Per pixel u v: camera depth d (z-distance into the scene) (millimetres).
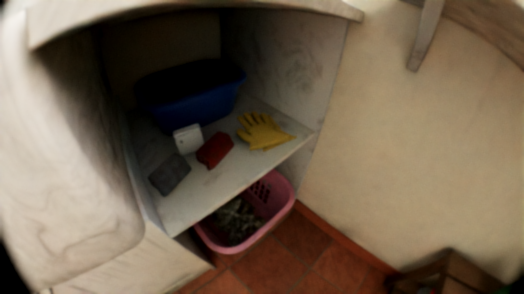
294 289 504
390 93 339
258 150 443
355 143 461
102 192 107
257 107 611
